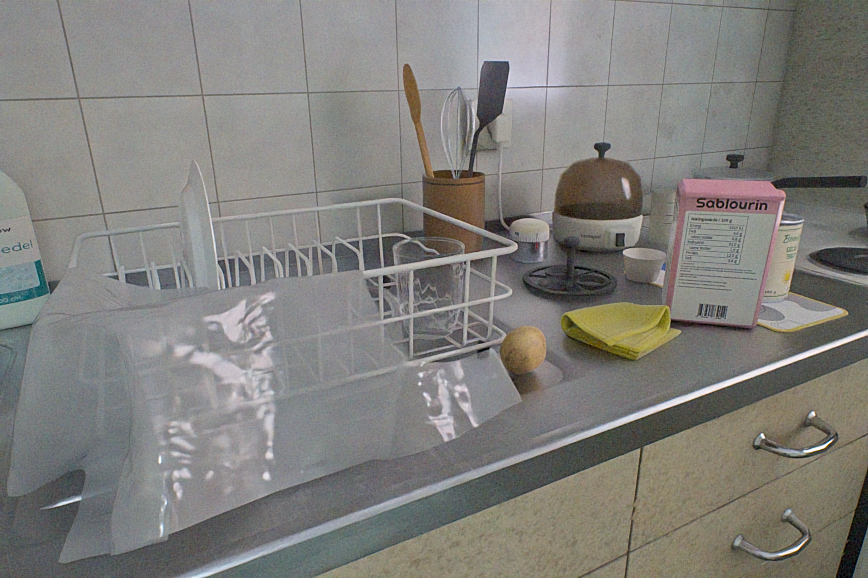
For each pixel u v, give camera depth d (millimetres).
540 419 496
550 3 1015
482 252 550
